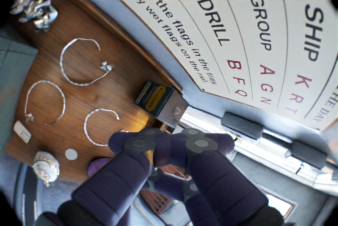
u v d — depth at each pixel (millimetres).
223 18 74
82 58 180
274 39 59
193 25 100
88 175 246
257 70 102
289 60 62
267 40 65
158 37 152
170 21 110
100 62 207
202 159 61
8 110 59
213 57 131
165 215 1163
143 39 197
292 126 144
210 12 75
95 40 184
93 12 138
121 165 53
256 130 233
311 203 293
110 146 84
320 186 242
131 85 271
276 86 99
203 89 234
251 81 124
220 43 104
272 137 220
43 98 142
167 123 244
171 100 229
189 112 1645
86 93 207
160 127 325
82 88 198
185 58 169
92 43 182
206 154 63
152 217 1123
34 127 133
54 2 84
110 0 115
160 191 92
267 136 229
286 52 59
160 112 220
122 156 60
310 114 79
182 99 247
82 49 173
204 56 140
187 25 104
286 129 167
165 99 224
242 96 168
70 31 141
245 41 82
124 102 272
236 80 143
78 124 209
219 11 70
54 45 129
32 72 110
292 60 59
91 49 185
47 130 158
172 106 235
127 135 89
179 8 87
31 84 114
